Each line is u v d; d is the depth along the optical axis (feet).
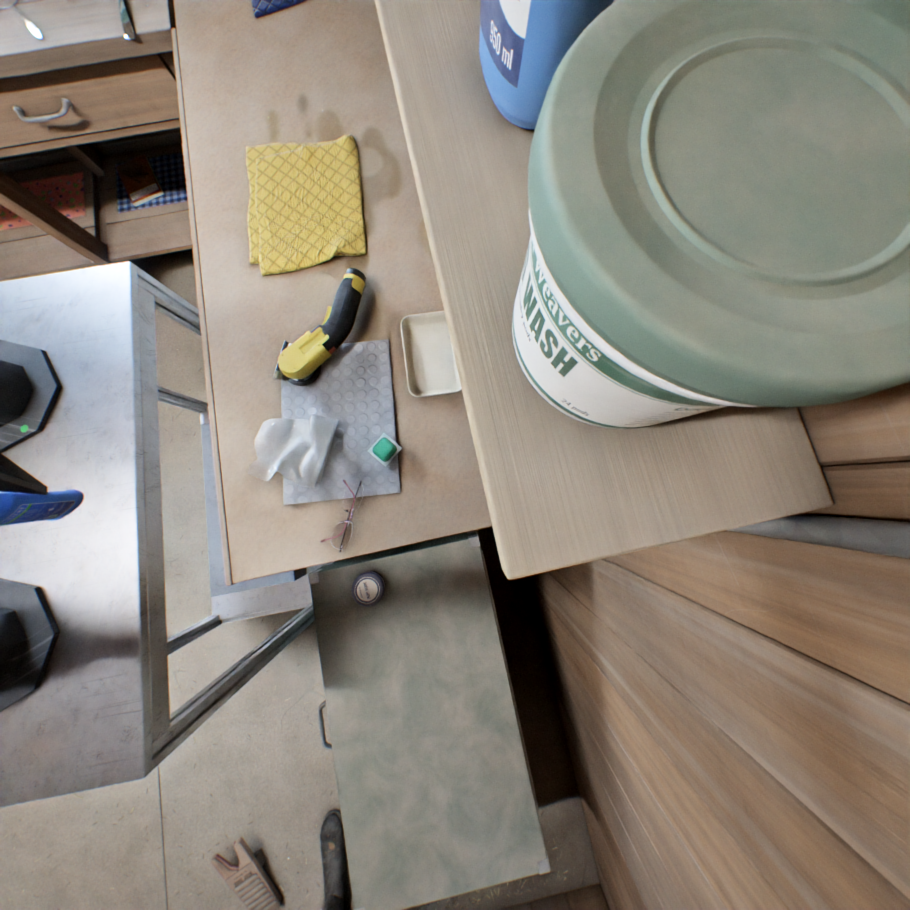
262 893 4.042
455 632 2.986
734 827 1.221
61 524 1.867
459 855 2.718
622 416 0.560
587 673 2.741
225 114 2.446
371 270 2.251
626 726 2.105
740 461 0.673
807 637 0.788
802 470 0.670
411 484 2.025
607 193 0.318
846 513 0.655
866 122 0.343
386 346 2.149
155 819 4.254
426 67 0.825
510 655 4.582
